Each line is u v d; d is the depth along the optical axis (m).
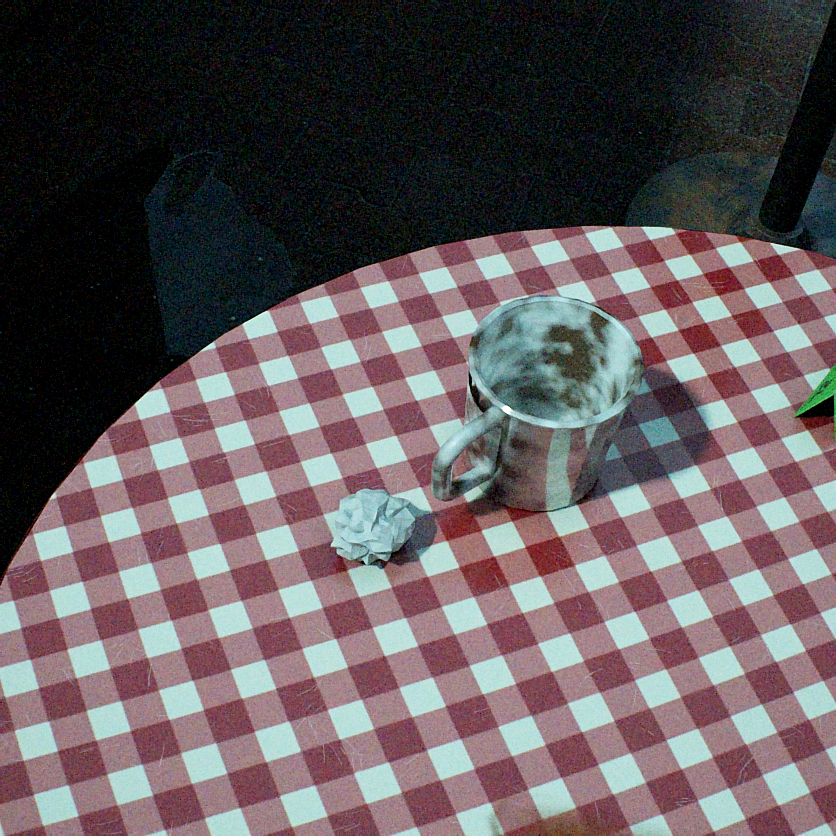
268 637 0.647
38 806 0.589
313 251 2.169
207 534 0.678
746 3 2.625
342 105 2.375
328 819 0.595
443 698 0.633
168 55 2.437
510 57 2.476
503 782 0.609
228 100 2.370
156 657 0.637
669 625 0.661
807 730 0.630
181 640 0.643
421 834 0.593
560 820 0.599
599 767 0.616
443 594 0.666
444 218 2.226
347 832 0.592
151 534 0.677
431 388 0.738
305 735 0.618
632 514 0.698
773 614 0.667
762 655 0.653
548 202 2.258
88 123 2.323
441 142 2.331
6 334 2.044
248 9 2.527
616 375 0.666
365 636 0.650
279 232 2.190
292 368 0.741
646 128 2.383
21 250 2.144
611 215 2.249
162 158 2.278
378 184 2.263
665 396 0.743
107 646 0.639
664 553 0.685
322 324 0.760
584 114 2.395
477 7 2.561
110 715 0.618
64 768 0.601
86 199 2.215
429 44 2.486
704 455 0.721
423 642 0.650
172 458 0.704
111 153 2.282
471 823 0.597
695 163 2.307
